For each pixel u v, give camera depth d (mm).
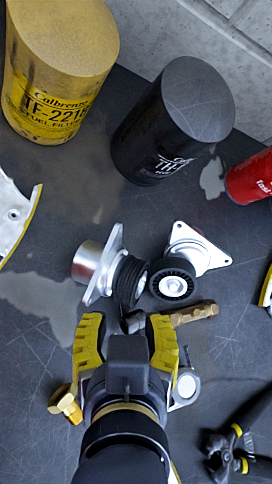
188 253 381
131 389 165
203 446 408
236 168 481
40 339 346
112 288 341
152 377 188
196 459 404
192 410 413
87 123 414
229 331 459
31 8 247
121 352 168
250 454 429
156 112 316
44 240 365
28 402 331
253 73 431
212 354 440
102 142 419
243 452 436
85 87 285
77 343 228
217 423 426
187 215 461
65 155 393
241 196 483
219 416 429
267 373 478
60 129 350
